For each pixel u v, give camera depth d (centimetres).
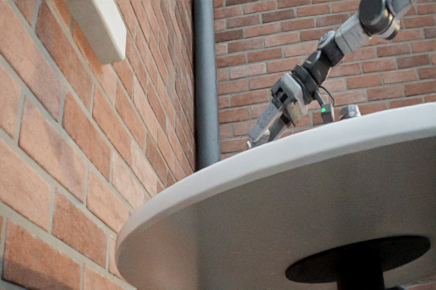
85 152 74.6
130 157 100.4
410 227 44.7
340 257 50.5
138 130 108.1
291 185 31.6
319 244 46.8
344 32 64.1
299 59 236.3
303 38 240.7
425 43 225.4
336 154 27.8
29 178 55.0
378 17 58.9
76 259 67.0
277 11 251.0
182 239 41.7
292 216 37.7
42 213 57.6
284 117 71.4
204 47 203.7
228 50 247.2
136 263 49.3
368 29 61.7
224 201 33.5
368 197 35.1
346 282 54.0
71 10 72.4
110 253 81.3
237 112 231.3
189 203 33.8
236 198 33.1
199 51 204.0
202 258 48.6
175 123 154.2
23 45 55.8
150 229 38.6
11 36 52.7
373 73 225.0
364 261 52.5
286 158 29.1
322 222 39.9
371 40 232.3
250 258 49.9
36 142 57.6
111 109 89.7
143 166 109.3
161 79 139.3
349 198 34.9
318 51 67.9
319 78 67.0
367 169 30.0
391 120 26.9
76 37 74.4
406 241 48.0
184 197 33.9
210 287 64.3
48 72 62.8
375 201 36.1
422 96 214.6
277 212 36.5
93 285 71.6
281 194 33.0
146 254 46.0
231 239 42.6
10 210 50.0
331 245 47.7
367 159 28.6
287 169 29.2
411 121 26.5
